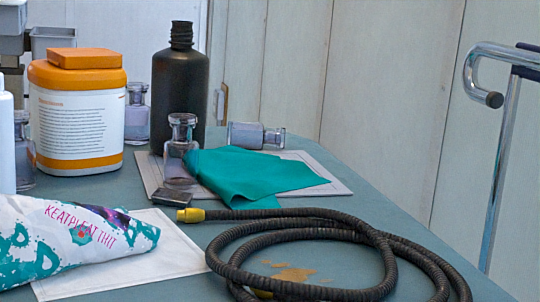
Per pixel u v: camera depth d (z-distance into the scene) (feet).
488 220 2.783
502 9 3.294
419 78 4.080
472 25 3.537
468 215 3.587
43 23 9.579
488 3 3.402
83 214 2.164
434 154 3.901
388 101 4.485
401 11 4.302
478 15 3.485
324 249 2.489
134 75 10.188
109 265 2.214
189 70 3.257
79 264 2.129
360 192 3.168
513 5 3.213
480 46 2.813
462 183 3.639
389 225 2.781
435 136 3.889
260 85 7.471
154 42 10.126
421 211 4.049
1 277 1.964
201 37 10.298
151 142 3.429
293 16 6.389
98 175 3.100
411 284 2.265
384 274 2.324
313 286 1.985
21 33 6.781
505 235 3.287
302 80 6.143
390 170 4.460
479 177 3.489
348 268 2.349
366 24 4.813
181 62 3.236
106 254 2.187
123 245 2.227
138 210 2.705
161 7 9.998
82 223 2.147
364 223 2.534
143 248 2.288
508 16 3.250
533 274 3.090
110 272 2.166
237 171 3.203
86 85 2.932
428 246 2.594
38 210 2.095
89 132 3.012
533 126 3.083
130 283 2.106
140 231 2.293
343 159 5.231
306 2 6.032
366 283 2.248
